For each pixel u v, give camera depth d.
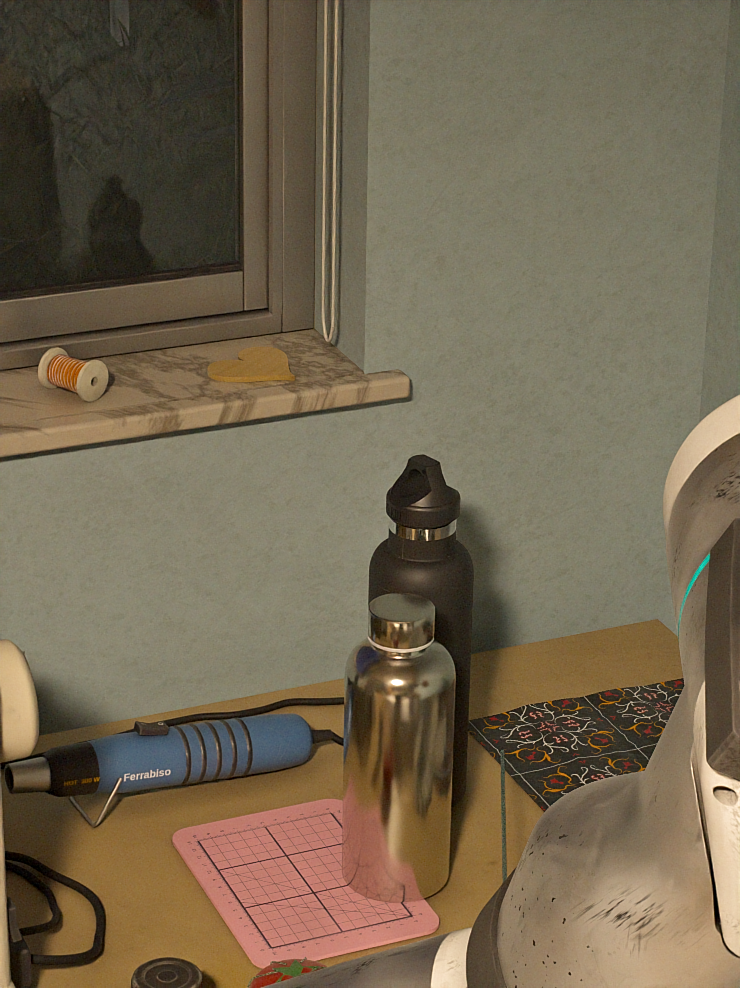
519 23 1.898
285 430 1.953
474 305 1.977
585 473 2.081
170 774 1.821
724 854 0.798
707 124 1.998
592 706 1.974
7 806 1.830
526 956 0.865
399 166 1.905
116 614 1.957
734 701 0.768
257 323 2.022
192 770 1.828
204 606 1.986
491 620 2.100
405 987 1.039
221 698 2.025
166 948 1.672
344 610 2.039
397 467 2.007
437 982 1.032
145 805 1.834
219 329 2.011
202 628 1.993
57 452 1.884
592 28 1.924
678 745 0.818
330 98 1.942
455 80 1.896
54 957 1.614
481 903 1.726
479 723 1.948
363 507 2.008
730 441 0.881
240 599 1.996
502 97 1.917
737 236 2.006
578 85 1.939
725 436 0.887
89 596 1.942
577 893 0.844
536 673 2.025
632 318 2.040
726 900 0.811
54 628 1.940
